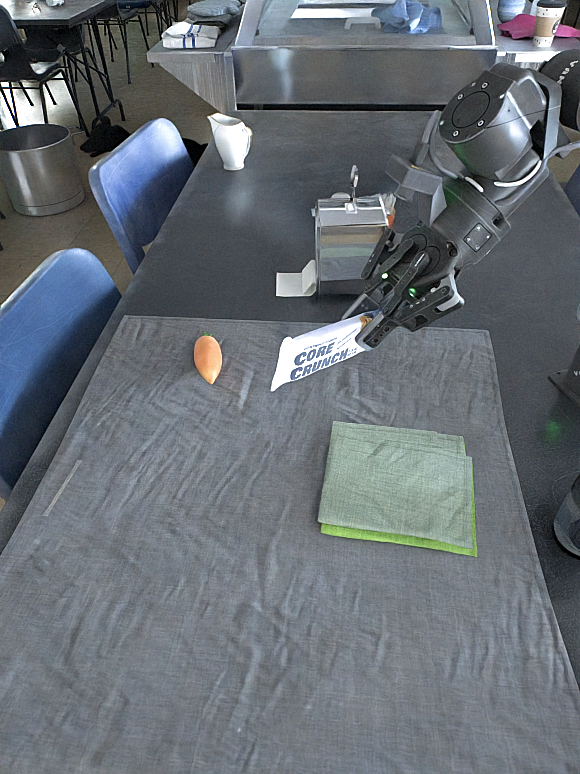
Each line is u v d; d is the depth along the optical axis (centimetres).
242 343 90.3
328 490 67.3
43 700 51.7
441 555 61.7
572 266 105.4
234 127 135.5
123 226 127.3
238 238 116.4
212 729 49.6
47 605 58.5
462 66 168.2
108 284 104.2
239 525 65.1
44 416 90.0
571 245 111.2
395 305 53.1
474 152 45.4
